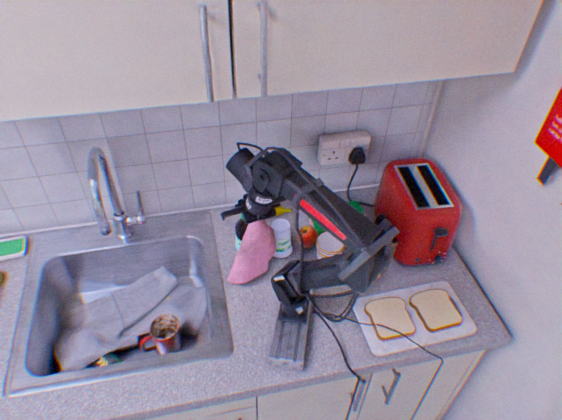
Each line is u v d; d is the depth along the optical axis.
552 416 1.089
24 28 0.732
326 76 0.908
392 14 0.849
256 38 0.825
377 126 1.397
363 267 0.816
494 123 1.149
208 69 0.798
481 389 1.372
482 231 1.260
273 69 0.873
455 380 1.395
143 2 0.744
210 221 1.429
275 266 1.313
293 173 0.871
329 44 0.863
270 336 1.155
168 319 1.294
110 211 1.402
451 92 1.314
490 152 1.180
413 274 1.303
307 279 0.990
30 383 1.055
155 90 0.851
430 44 0.908
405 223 1.232
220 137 1.304
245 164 0.928
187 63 0.829
